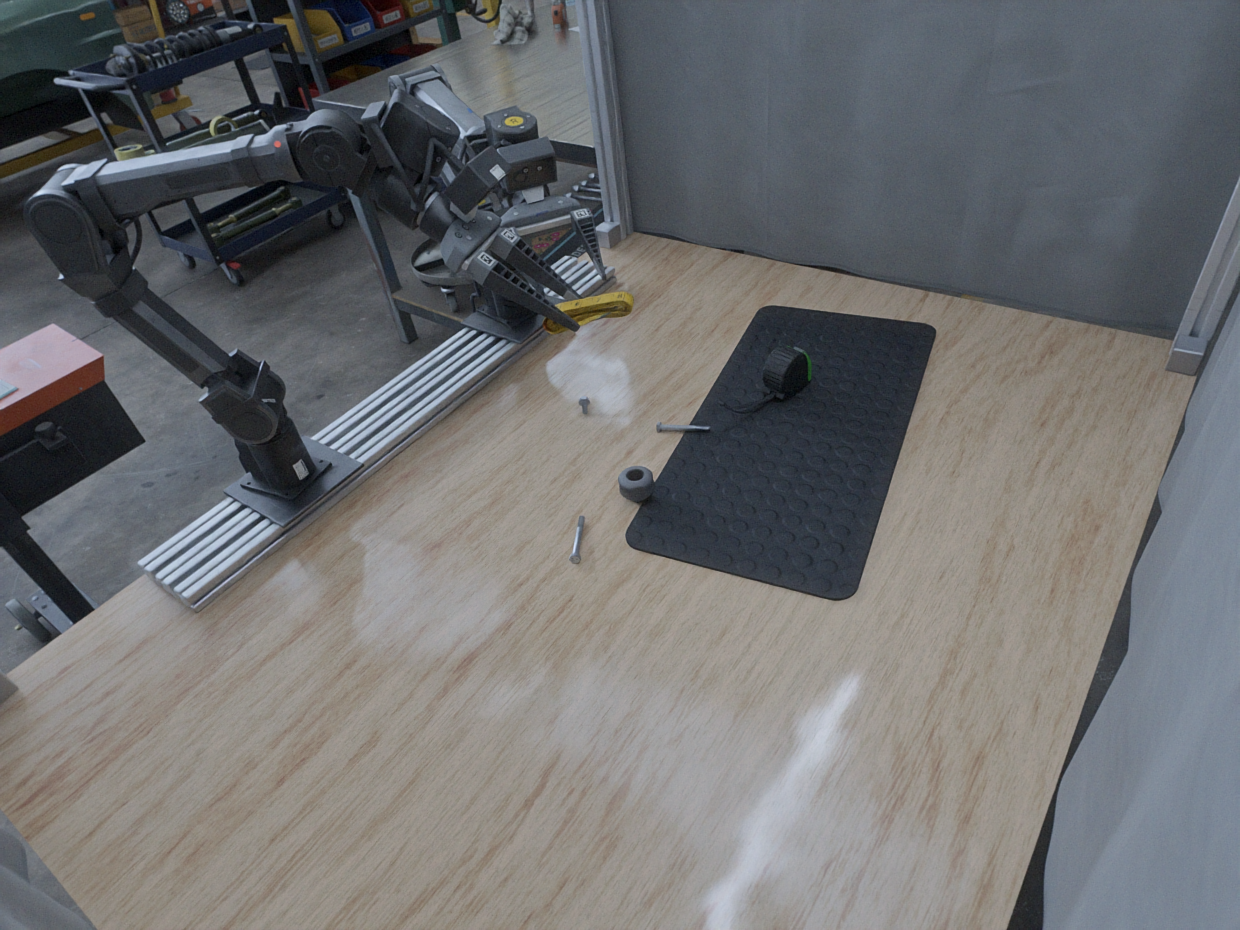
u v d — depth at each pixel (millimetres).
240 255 3741
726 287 1411
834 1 1151
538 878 700
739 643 855
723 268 1463
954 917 638
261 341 3108
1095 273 1163
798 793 728
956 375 1149
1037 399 1089
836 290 1359
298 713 858
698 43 1302
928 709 773
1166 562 730
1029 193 1157
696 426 1116
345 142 804
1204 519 469
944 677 796
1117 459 988
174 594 999
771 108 1301
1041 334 1196
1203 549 454
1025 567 883
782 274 1421
